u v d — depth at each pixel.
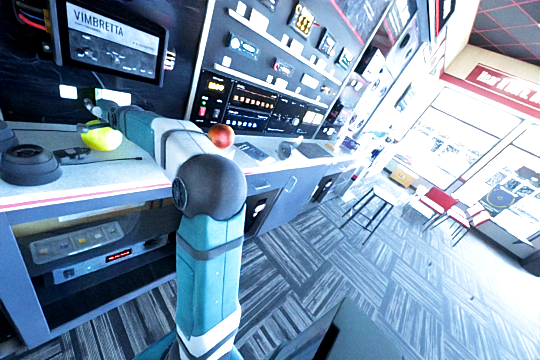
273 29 0.952
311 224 2.421
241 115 1.157
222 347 0.340
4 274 0.536
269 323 1.323
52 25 0.492
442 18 1.926
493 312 2.645
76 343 0.900
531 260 4.726
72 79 0.612
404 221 3.838
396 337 1.671
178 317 0.312
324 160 1.624
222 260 0.282
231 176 0.252
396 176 6.145
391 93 3.636
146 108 0.802
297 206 2.009
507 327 2.510
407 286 2.281
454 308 2.340
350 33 1.346
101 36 0.558
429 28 1.912
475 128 5.299
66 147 0.597
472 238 4.929
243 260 1.614
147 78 0.697
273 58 1.058
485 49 4.915
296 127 1.640
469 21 4.020
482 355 1.939
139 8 0.611
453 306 2.363
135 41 0.611
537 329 2.796
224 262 0.286
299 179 1.562
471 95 5.191
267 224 1.741
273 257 1.771
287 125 1.535
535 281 4.425
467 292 2.761
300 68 1.240
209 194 0.236
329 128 2.093
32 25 0.486
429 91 5.701
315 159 1.534
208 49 0.816
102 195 0.563
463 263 3.484
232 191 0.251
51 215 0.521
